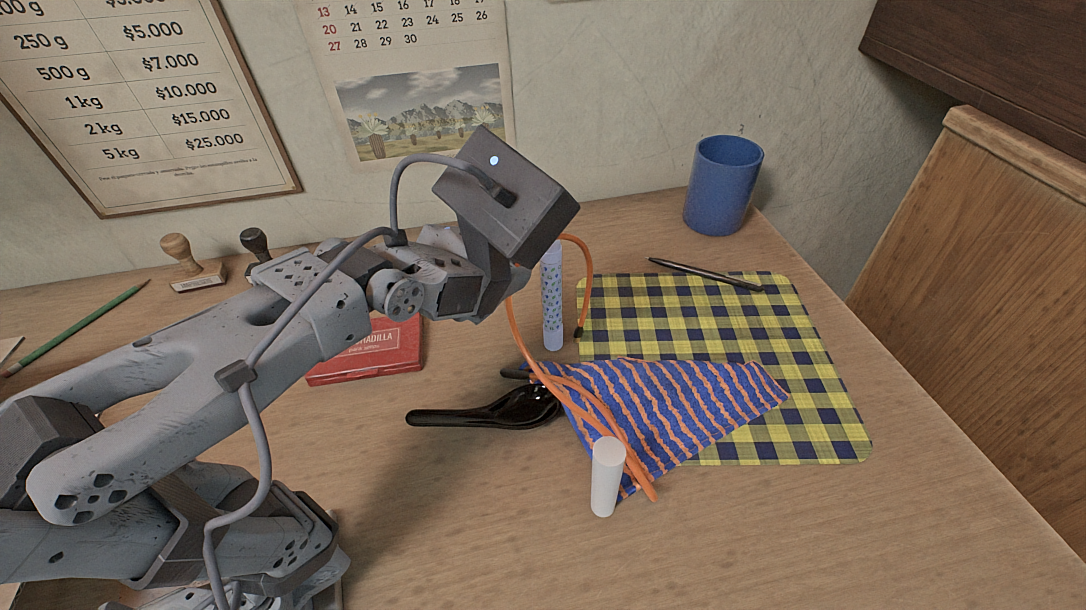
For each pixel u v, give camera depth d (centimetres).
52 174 53.4
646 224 67.2
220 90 50.9
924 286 59.8
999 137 47.9
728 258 61.8
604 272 60.5
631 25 56.2
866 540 37.9
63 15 44.0
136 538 19.3
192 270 58.3
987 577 35.9
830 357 50.3
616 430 43.1
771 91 66.3
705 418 44.9
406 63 53.3
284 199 61.4
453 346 52.7
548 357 51.3
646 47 58.4
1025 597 35.0
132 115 50.6
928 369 61.4
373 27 50.3
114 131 51.3
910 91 71.5
